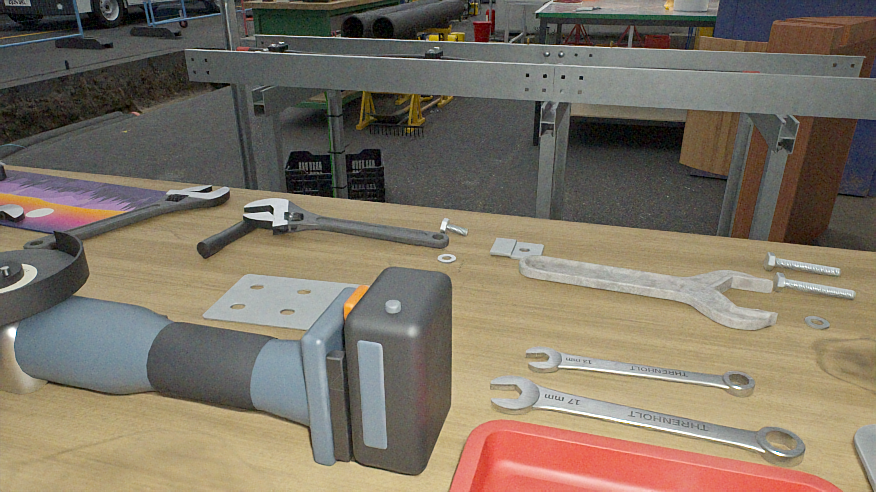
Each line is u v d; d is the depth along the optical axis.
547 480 0.403
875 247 2.843
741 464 0.380
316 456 0.415
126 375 0.443
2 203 0.851
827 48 2.263
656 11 4.049
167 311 0.601
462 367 0.520
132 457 0.427
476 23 9.179
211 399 0.436
